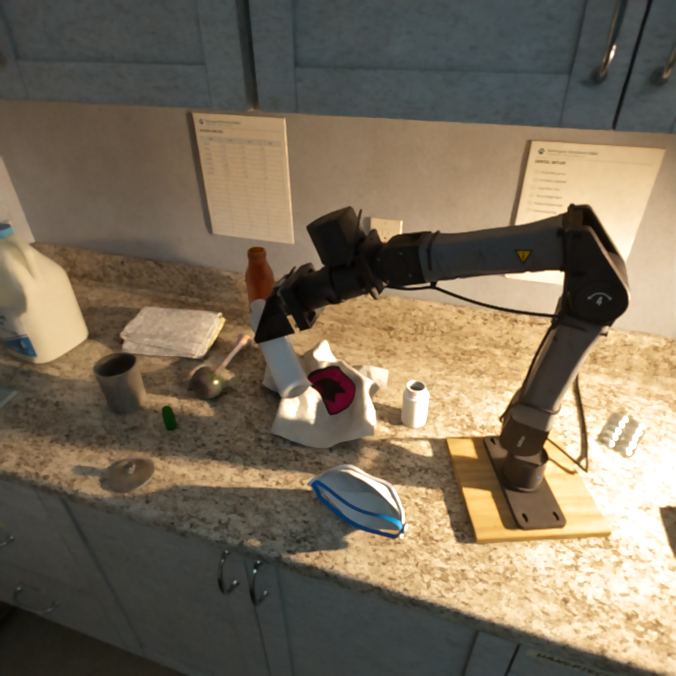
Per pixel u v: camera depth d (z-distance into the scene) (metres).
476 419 0.955
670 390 1.016
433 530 0.760
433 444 0.904
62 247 1.396
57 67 0.741
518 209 0.958
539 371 0.673
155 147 1.139
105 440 0.923
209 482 0.840
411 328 1.170
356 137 0.983
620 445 0.888
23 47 0.748
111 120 1.136
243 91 0.672
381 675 0.947
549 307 1.055
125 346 1.146
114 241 1.341
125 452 0.898
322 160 1.031
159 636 1.228
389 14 0.576
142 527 0.914
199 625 1.101
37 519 1.031
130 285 1.387
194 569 0.945
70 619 1.359
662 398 0.997
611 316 0.569
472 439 0.894
